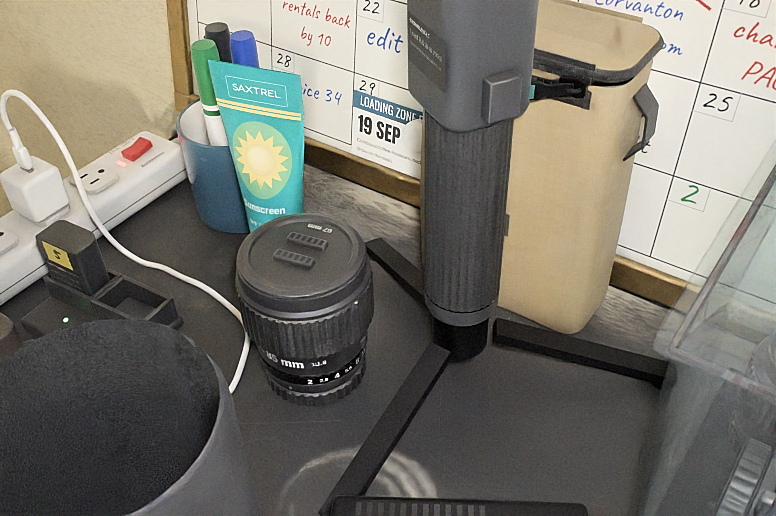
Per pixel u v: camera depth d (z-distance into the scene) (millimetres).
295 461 471
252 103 501
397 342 539
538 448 473
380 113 629
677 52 481
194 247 618
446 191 404
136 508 375
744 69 464
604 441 475
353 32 612
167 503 245
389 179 647
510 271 526
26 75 1065
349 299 448
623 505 444
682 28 474
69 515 346
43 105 1084
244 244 465
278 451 477
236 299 574
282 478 463
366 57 615
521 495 450
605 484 454
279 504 450
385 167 649
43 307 560
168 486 371
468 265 431
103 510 363
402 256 571
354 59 622
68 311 556
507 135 388
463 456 470
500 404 498
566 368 518
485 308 457
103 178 627
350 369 490
